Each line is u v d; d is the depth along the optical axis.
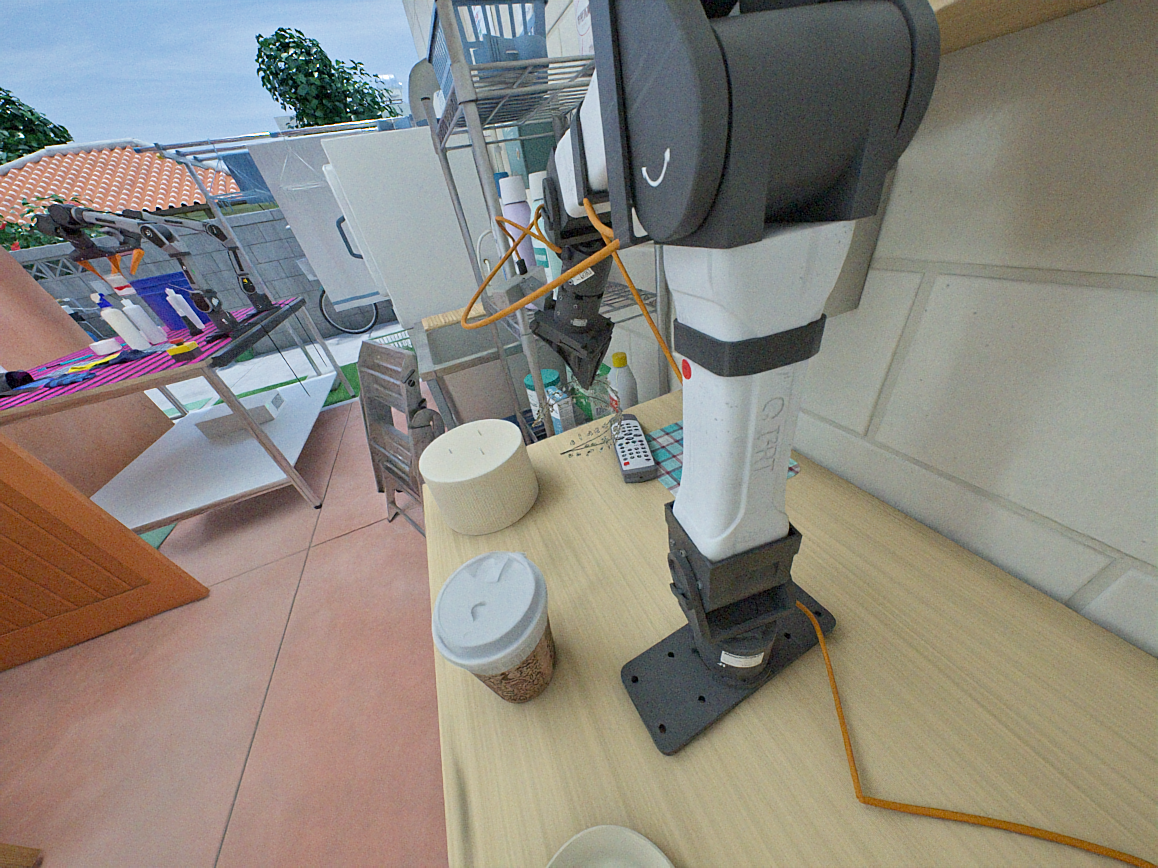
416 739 0.942
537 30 0.571
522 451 0.498
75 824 0.911
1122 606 0.297
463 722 0.319
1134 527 0.277
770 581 0.259
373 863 0.771
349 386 2.943
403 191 1.399
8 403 1.284
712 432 0.198
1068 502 0.304
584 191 0.270
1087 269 0.256
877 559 0.382
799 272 0.146
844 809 0.243
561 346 0.485
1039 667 0.288
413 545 1.509
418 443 1.180
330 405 2.928
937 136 0.300
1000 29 0.230
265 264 4.387
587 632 0.366
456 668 0.358
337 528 1.674
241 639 1.270
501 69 0.493
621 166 0.155
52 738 1.094
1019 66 0.253
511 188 0.660
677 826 0.248
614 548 0.446
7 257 2.044
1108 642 0.295
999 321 0.304
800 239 0.140
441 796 0.841
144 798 0.932
